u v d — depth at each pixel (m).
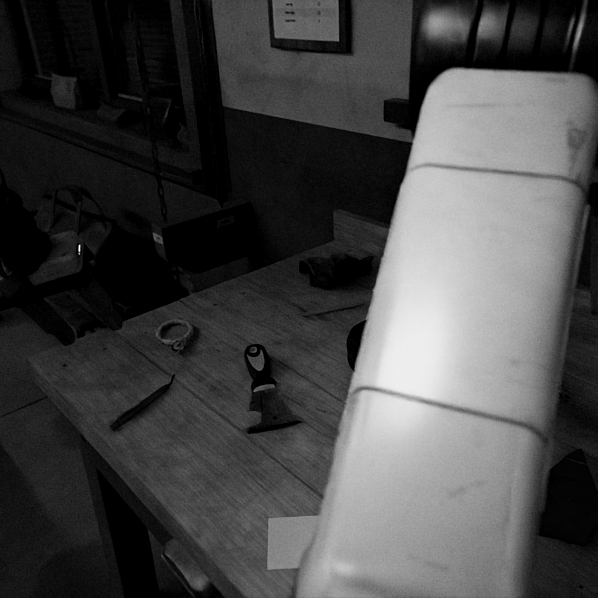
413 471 0.238
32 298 0.728
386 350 0.256
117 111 2.317
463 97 0.285
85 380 1.021
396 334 0.257
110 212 2.565
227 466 0.824
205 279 2.127
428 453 0.238
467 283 0.257
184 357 1.066
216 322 1.171
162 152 2.064
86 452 1.145
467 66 0.293
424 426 0.242
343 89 1.354
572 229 0.258
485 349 0.246
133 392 0.984
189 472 0.818
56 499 1.984
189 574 0.809
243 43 1.563
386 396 0.250
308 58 1.406
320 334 1.113
